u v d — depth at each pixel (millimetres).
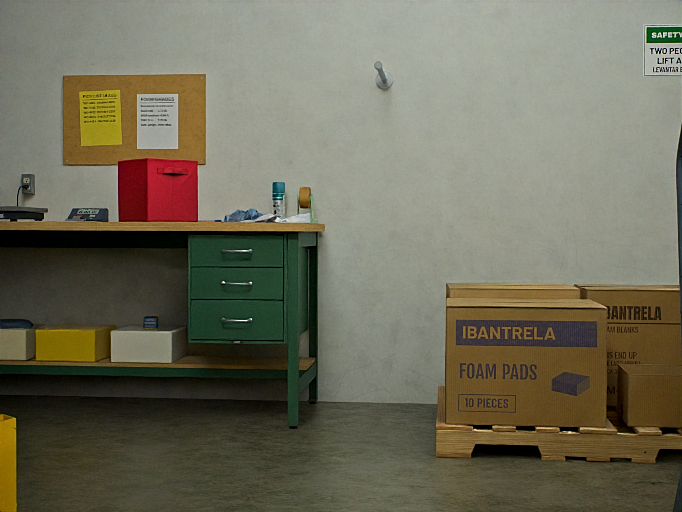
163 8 5278
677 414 3935
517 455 3997
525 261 5120
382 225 5188
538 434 3918
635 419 3956
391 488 3477
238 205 5261
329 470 3733
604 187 5073
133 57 5300
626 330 4402
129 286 5329
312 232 4987
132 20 5296
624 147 5058
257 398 5274
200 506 3240
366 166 5190
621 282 5075
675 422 3936
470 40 5123
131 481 3557
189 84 5264
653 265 5057
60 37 5337
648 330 4393
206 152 5272
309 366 4957
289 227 4449
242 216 4929
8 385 5408
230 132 5257
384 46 5167
